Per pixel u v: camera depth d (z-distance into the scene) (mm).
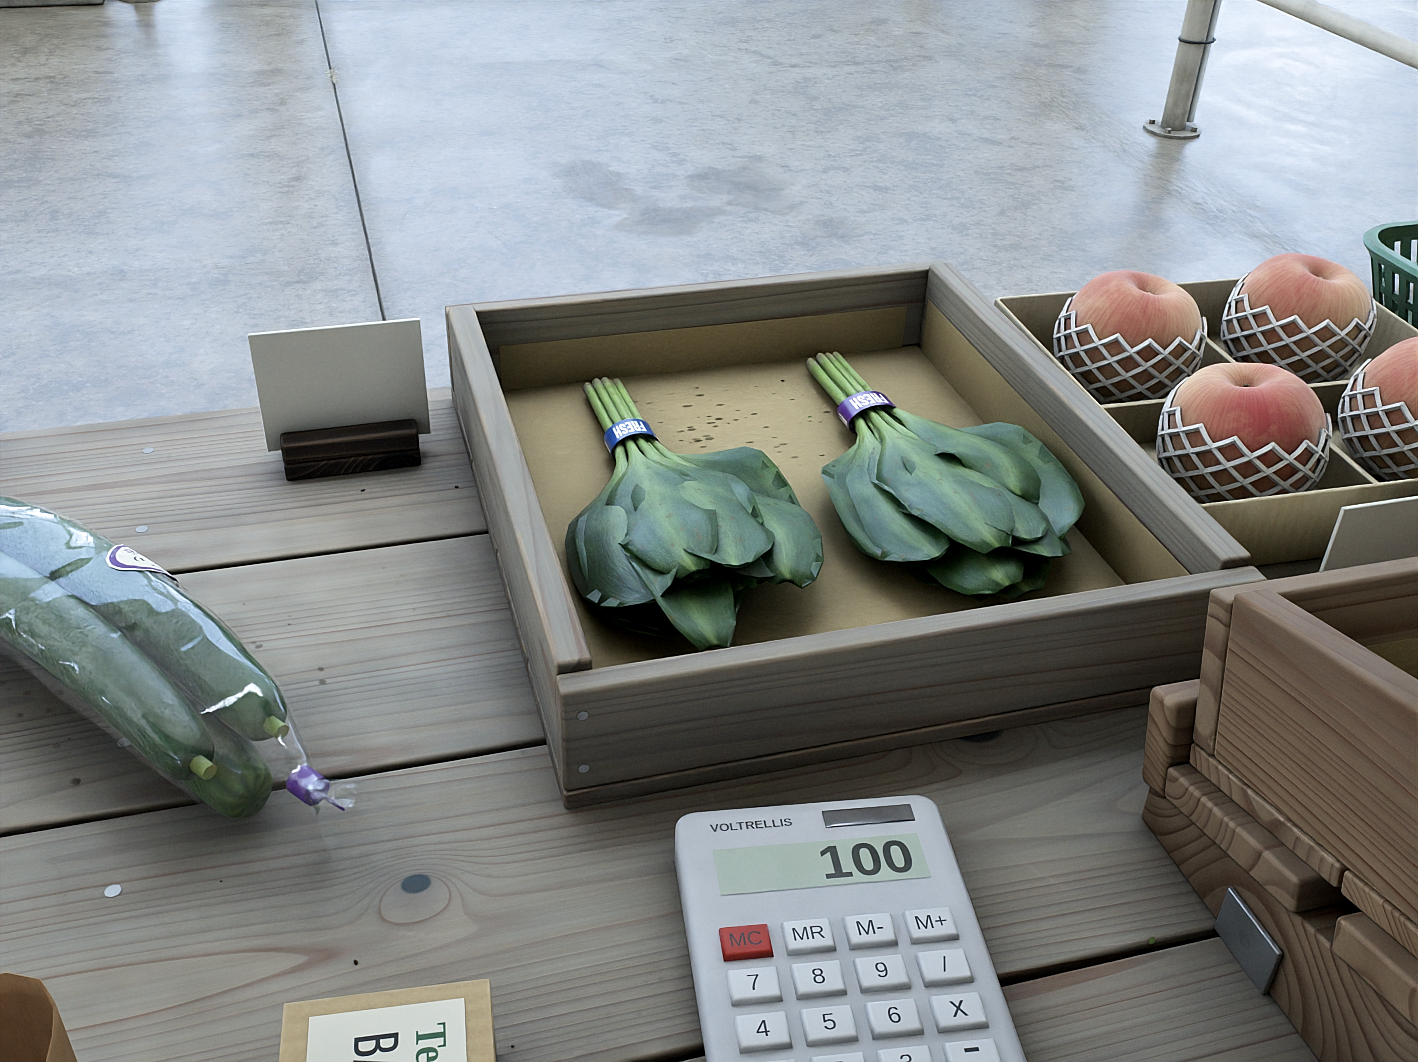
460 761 559
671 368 816
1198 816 501
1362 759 426
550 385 799
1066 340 798
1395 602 502
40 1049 218
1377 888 428
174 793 540
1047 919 503
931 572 635
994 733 583
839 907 482
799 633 619
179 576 654
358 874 510
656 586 594
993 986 460
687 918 483
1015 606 557
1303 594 489
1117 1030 465
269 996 465
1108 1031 465
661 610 614
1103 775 565
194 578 653
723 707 531
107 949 479
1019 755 573
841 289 818
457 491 722
